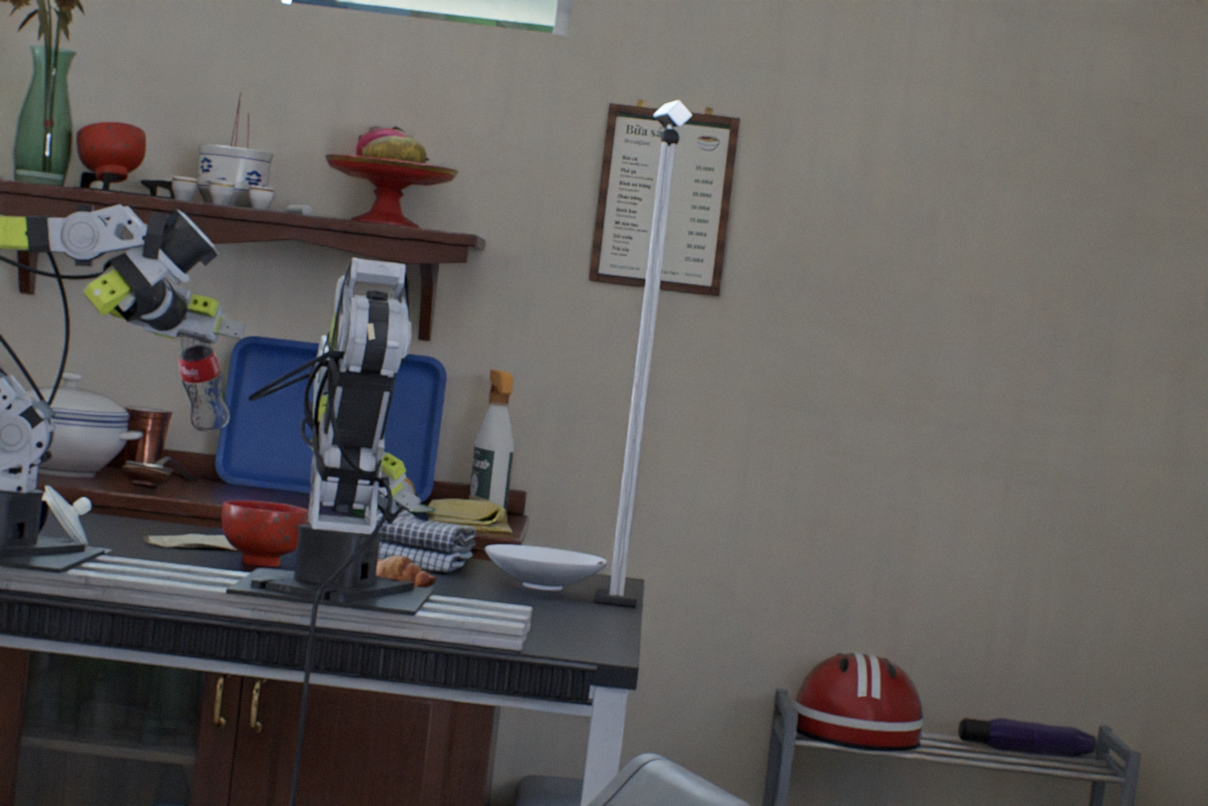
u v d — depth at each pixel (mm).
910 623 4399
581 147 4365
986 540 4393
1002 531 4392
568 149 4365
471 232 4372
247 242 4374
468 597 3275
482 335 4380
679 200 4362
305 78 4362
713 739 4409
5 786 3974
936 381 4381
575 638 2998
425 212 4371
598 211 4356
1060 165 4364
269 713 3967
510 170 4367
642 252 4366
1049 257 4371
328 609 2834
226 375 4384
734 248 4372
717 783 4413
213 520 3954
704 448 4387
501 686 2790
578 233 4372
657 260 3380
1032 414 4383
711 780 4413
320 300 4378
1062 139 4362
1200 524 4390
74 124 4366
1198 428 4383
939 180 4366
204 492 4107
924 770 4411
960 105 4360
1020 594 4396
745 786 4413
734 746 4410
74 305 4380
